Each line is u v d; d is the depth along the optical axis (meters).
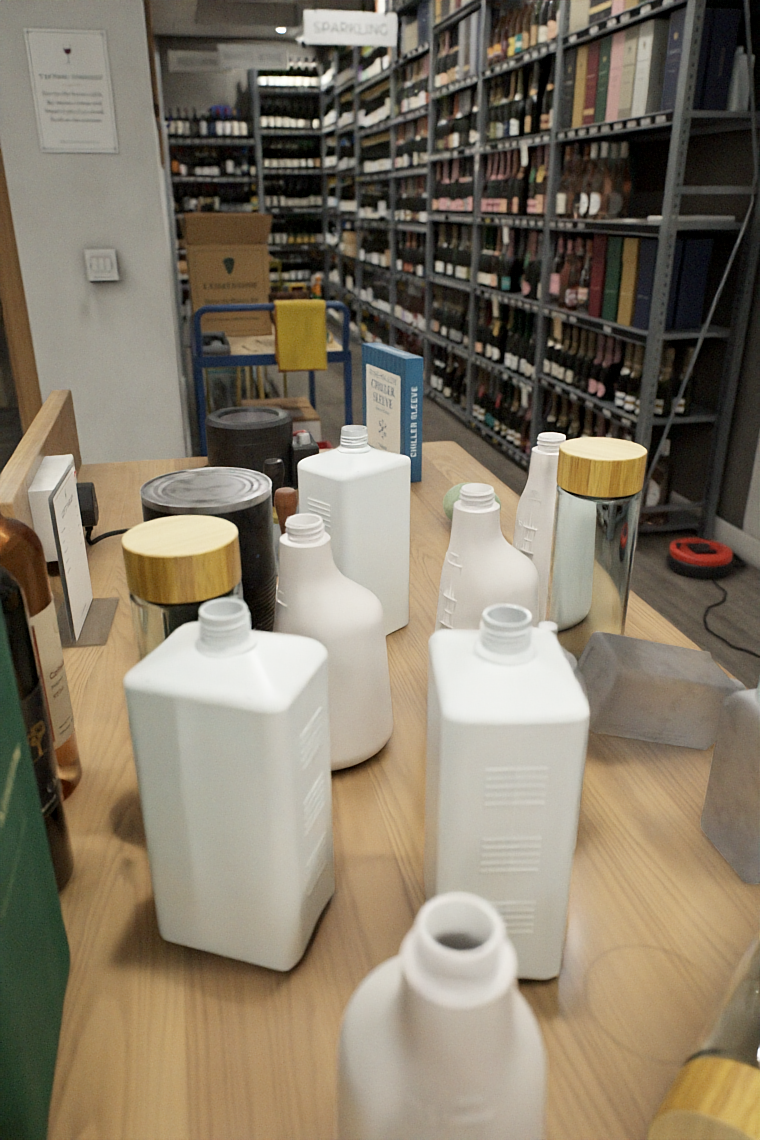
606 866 0.559
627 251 3.346
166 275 2.585
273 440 1.258
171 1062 0.433
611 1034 0.447
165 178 5.960
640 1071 0.428
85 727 0.710
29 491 0.942
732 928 0.511
